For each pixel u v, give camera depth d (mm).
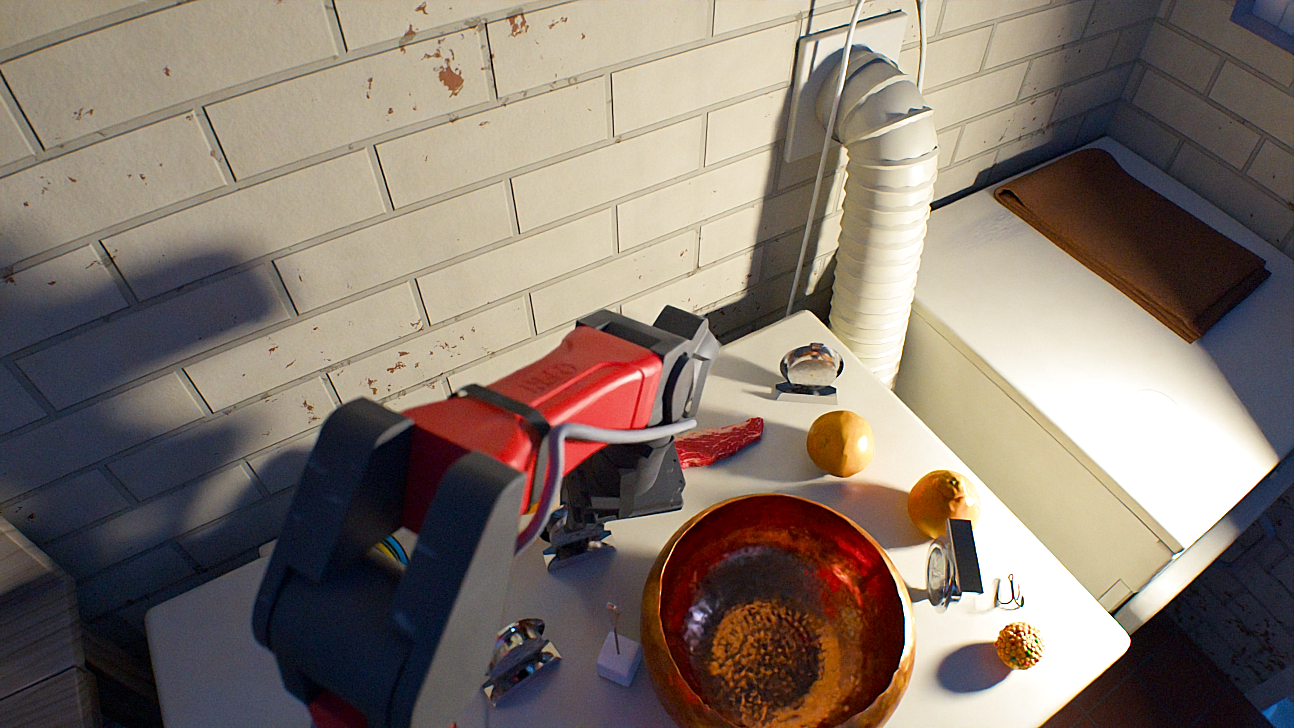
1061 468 874
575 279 850
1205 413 864
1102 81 1171
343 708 335
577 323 493
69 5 437
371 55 569
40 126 472
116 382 632
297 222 629
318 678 310
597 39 663
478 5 587
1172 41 1121
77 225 530
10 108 454
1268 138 1046
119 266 568
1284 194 1056
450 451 327
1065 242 1054
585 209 789
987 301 988
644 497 636
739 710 654
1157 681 1467
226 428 731
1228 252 1022
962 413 996
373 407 330
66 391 610
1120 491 806
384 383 804
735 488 805
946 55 926
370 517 326
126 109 498
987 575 737
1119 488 806
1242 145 1087
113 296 581
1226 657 1449
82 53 459
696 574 718
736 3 713
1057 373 907
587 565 748
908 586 731
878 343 955
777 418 865
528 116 679
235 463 767
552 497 356
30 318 553
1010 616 709
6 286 526
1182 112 1154
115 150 512
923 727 644
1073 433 848
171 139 529
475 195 706
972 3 885
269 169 586
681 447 826
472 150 672
